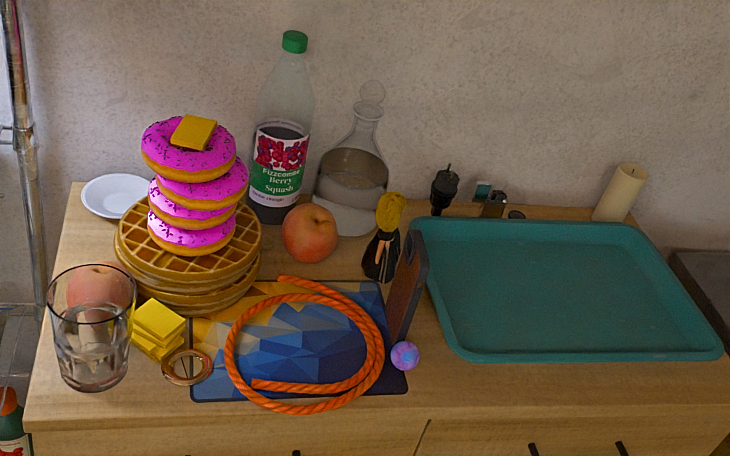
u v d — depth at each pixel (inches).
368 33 39.72
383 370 35.83
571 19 41.21
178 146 33.90
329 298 38.18
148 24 37.50
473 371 36.97
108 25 37.22
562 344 39.44
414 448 37.12
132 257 34.43
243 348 35.21
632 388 38.25
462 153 46.27
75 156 41.96
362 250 42.28
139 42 38.05
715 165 50.52
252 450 34.89
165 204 33.57
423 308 39.66
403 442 36.58
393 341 36.89
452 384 36.07
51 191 43.29
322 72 40.83
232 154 32.85
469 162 46.85
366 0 38.47
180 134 32.32
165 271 33.99
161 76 39.49
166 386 32.87
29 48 37.39
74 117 40.33
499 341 38.69
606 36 42.31
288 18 38.43
